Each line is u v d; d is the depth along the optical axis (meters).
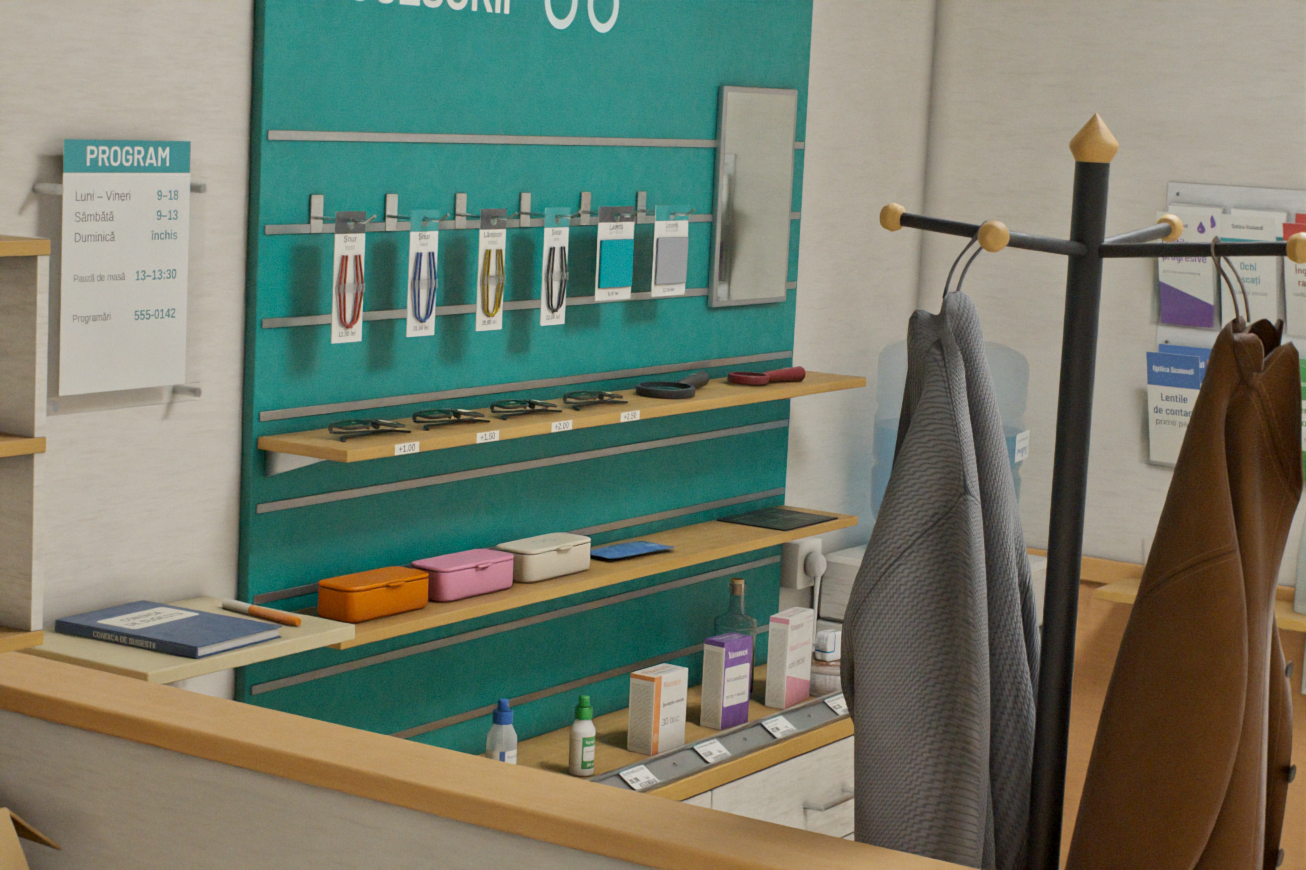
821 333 4.540
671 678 3.828
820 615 4.564
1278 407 2.226
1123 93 4.583
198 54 3.128
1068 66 4.636
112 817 2.636
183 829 2.582
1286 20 4.409
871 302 4.687
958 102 4.762
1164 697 2.238
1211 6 4.480
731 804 3.810
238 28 3.182
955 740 2.359
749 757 3.836
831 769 4.070
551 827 2.313
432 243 3.431
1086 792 2.298
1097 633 4.699
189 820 2.576
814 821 4.041
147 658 2.882
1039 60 4.666
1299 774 4.510
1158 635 2.247
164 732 2.568
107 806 2.639
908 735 2.378
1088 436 2.339
